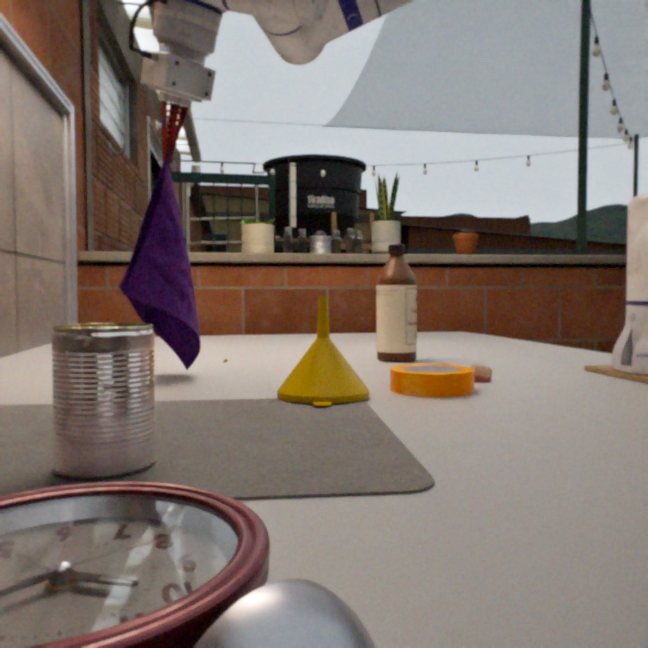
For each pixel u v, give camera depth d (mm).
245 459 479
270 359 1221
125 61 3094
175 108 937
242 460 476
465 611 255
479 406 710
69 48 2034
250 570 166
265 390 831
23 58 1386
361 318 2243
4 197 1310
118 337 432
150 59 879
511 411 680
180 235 955
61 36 1941
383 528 344
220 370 1050
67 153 1806
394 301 1151
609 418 643
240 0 860
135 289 907
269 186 4835
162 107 928
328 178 5563
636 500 391
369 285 2245
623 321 2422
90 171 2264
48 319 1632
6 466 466
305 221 5628
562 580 283
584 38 2413
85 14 2226
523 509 374
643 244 900
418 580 282
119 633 137
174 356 1287
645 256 894
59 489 235
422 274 2278
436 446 526
